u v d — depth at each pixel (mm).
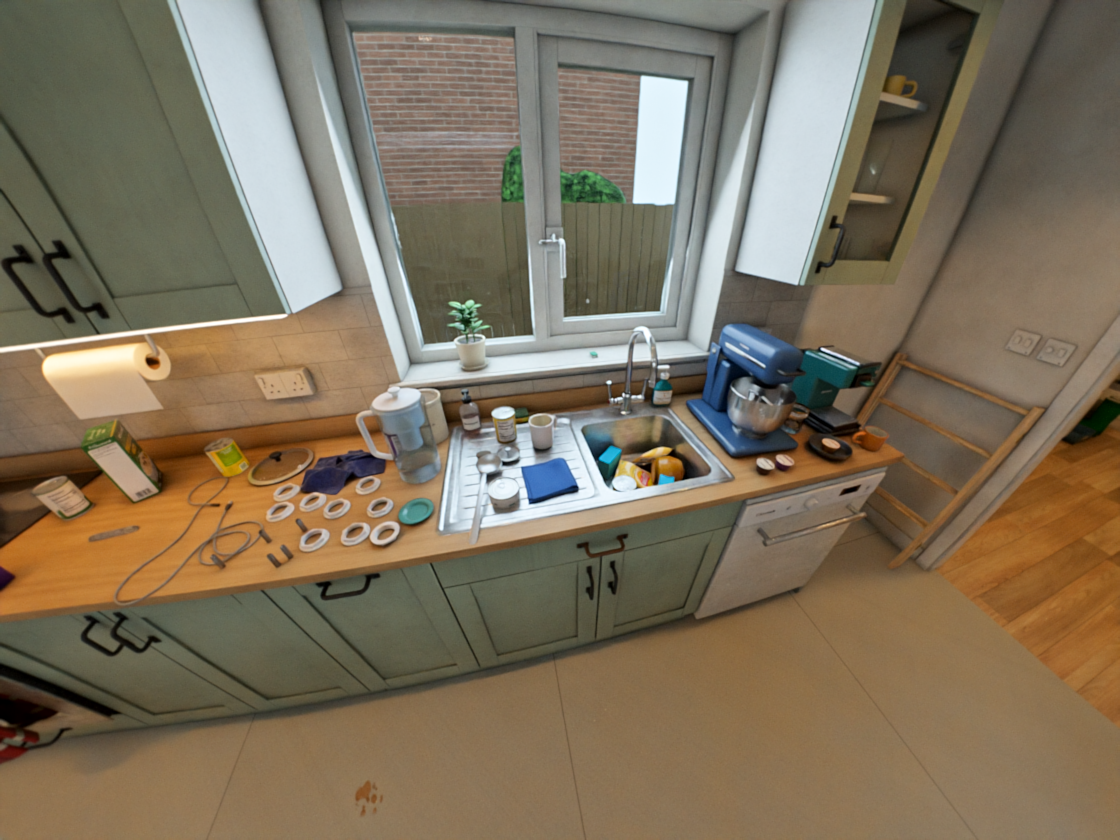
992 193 1149
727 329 1079
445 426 1102
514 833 870
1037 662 1153
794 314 1320
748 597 1335
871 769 951
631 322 1365
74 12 363
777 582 1327
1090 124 867
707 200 1158
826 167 766
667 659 1290
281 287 629
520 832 872
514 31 824
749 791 937
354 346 994
